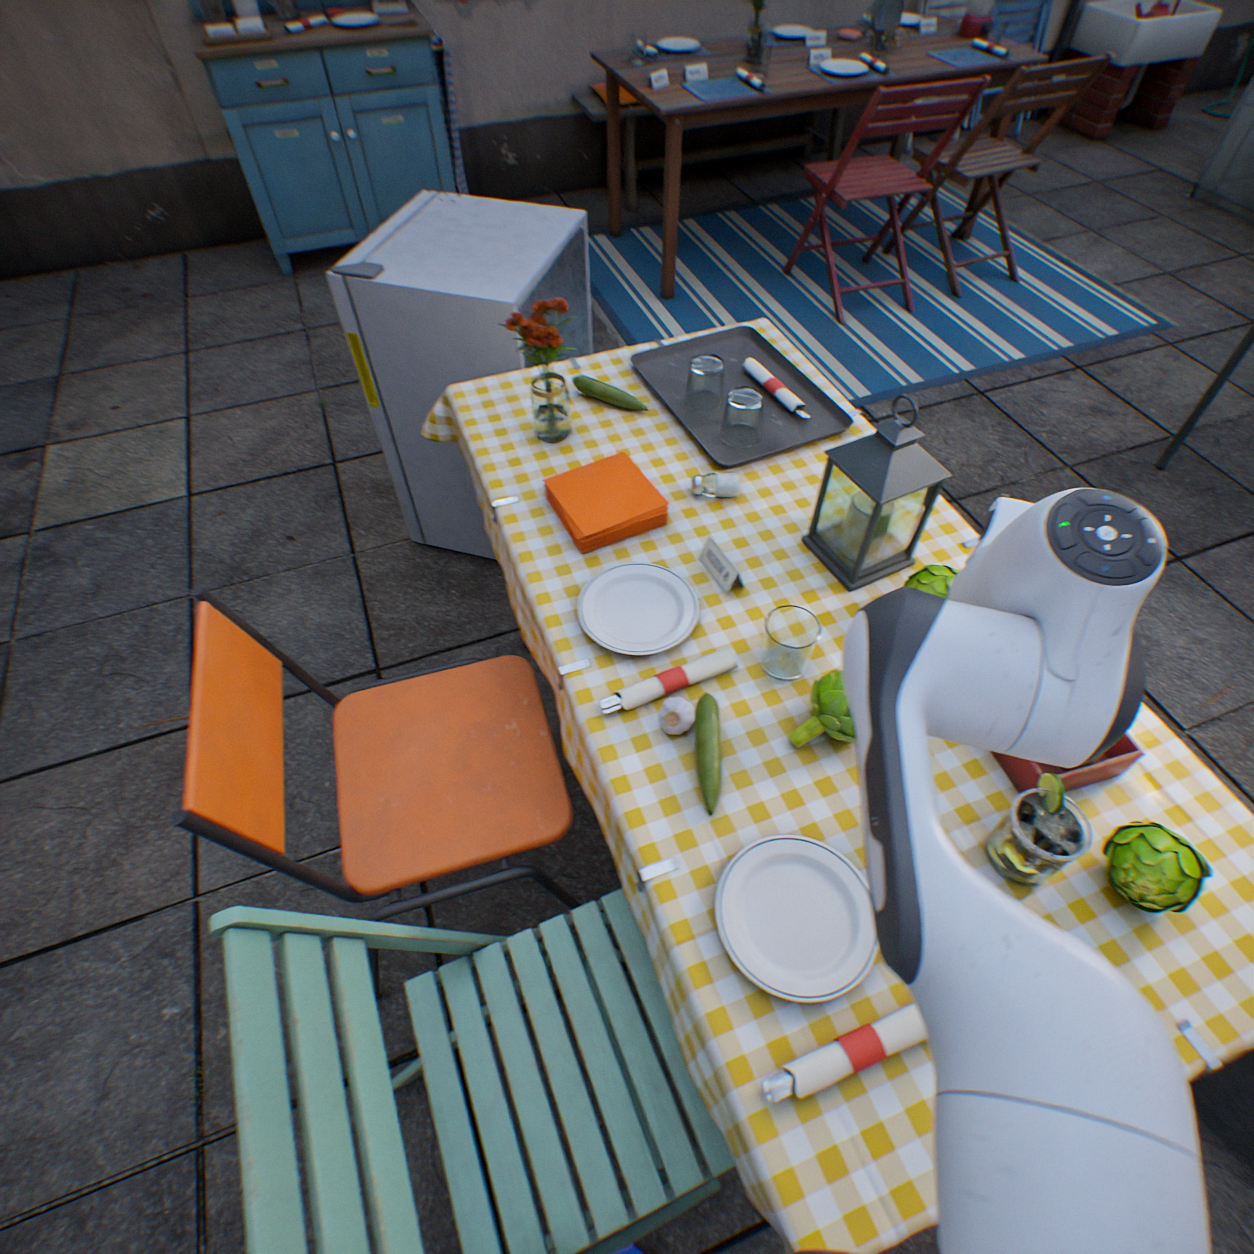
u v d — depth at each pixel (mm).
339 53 2892
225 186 3449
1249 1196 1293
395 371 1804
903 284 3191
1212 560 2262
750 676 1094
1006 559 501
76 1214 1279
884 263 3478
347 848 1223
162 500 2442
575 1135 981
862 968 822
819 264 3468
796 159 4300
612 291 3312
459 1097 1008
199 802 925
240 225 3584
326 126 3044
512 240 1752
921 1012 396
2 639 2075
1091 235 3668
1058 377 2885
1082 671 459
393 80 3016
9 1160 1327
